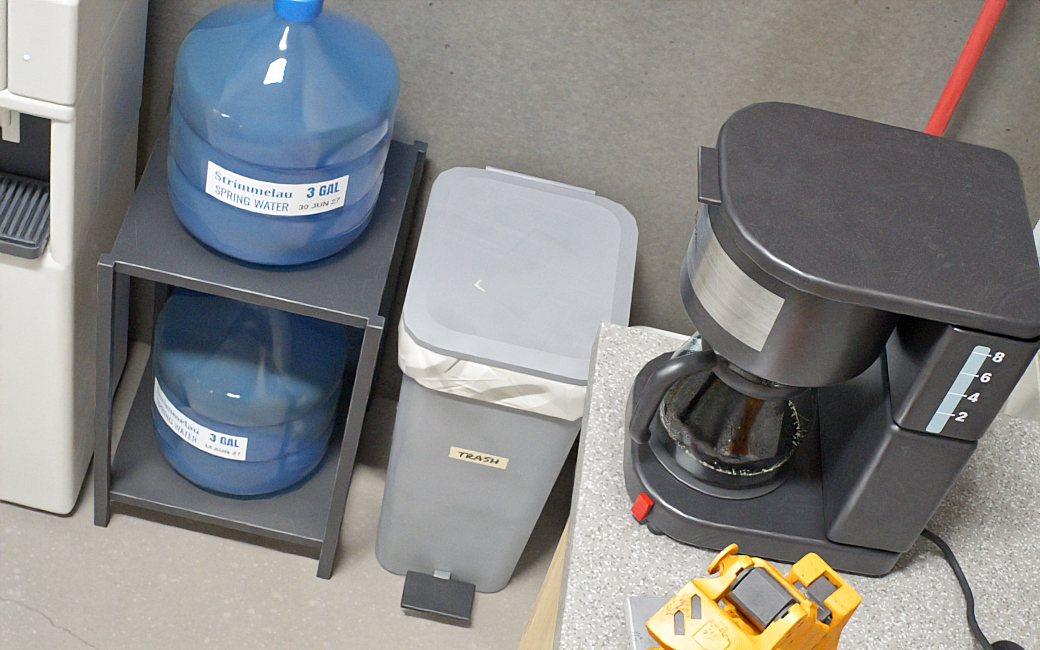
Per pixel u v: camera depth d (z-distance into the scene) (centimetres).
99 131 197.7
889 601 146.7
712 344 131.9
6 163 203.0
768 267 122.1
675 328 248.8
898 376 133.0
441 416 215.7
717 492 145.4
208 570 240.2
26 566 234.0
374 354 205.9
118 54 197.6
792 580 114.4
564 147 225.8
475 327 205.5
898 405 131.7
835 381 131.7
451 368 205.9
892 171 130.9
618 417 154.4
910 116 214.7
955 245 126.7
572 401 208.0
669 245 236.7
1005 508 156.6
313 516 240.6
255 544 244.8
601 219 222.4
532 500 227.9
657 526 145.8
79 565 236.0
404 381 215.3
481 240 215.4
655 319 247.9
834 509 142.9
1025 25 201.8
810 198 126.7
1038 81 207.8
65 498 235.7
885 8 202.9
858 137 132.8
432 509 232.0
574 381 204.9
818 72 211.5
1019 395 219.7
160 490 237.9
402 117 225.3
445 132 226.3
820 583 114.2
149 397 248.2
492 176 224.0
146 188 209.6
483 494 227.7
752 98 215.9
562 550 183.9
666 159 225.2
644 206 231.9
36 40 174.1
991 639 146.1
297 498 242.0
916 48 206.7
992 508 156.3
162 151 214.4
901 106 213.7
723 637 98.8
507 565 241.3
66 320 207.5
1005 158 135.2
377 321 202.9
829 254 123.0
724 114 218.4
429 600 239.9
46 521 239.6
